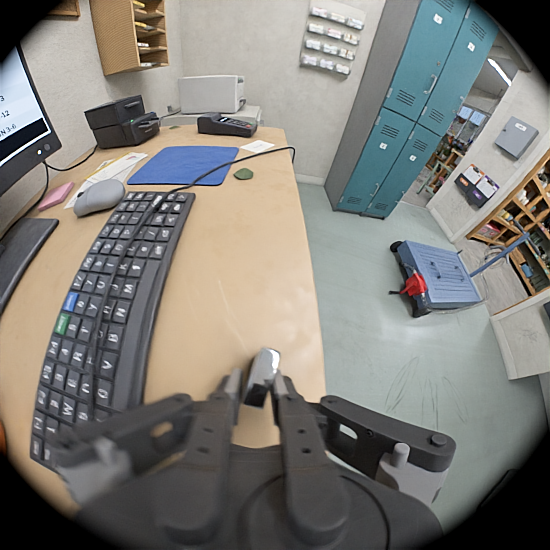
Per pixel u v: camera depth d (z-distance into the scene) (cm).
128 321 13.0
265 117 117.6
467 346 83.1
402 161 99.4
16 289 11.9
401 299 103.5
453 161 178.2
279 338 15.5
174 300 16.3
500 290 123.8
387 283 110.1
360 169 110.2
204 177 28.9
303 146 138.3
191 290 17.2
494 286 126.0
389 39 47.7
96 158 34.7
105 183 21.0
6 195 16.2
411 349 83.0
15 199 18.9
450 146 288.5
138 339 12.4
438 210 173.4
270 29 62.7
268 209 25.9
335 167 142.4
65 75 19.0
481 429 44.4
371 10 42.7
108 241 17.0
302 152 143.2
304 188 164.6
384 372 75.2
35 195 24.1
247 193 27.7
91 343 10.8
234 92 69.4
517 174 66.8
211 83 64.3
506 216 130.2
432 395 65.3
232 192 27.5
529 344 52.7
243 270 19.4
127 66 32.3
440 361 77.7
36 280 13.7
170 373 12.4
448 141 307.0
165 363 12.8
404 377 73.1
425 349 82.9
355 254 121.9
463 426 49.5
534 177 68.4
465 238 172.6
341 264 114.9
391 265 120.4
